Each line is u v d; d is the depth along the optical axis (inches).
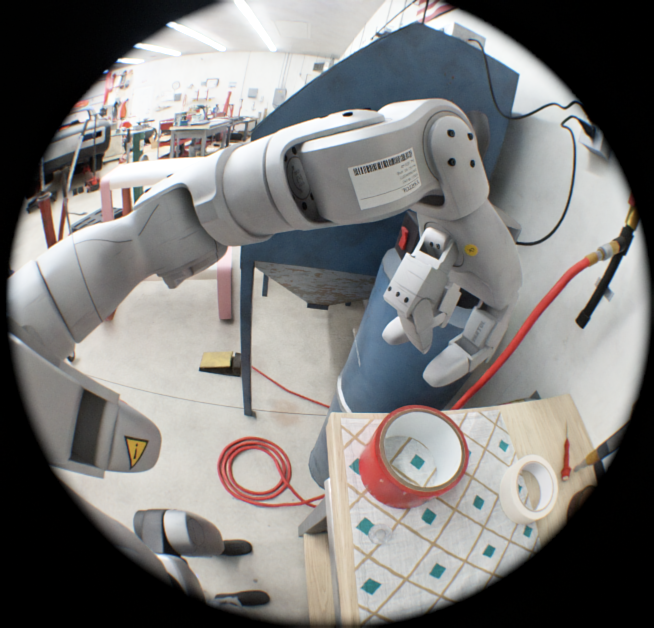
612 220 13.22
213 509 33.43
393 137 4.22
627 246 10.27
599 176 13.78
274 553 29.95
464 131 4.69
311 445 46.70
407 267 7.42
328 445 13.16
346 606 6.08
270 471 41.27
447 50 16.28
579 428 14.00
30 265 3.66
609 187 12.89
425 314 7.44
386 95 19.77
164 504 31.18
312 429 49.29
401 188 4.73
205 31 137.98
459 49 16.01
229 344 60.65
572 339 17.88
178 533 11.67
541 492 10.11
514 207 26.38
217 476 38.16
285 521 34.79
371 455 10.09
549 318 21.05
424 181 5.14
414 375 20.82
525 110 21.59
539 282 22.73
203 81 258.01
